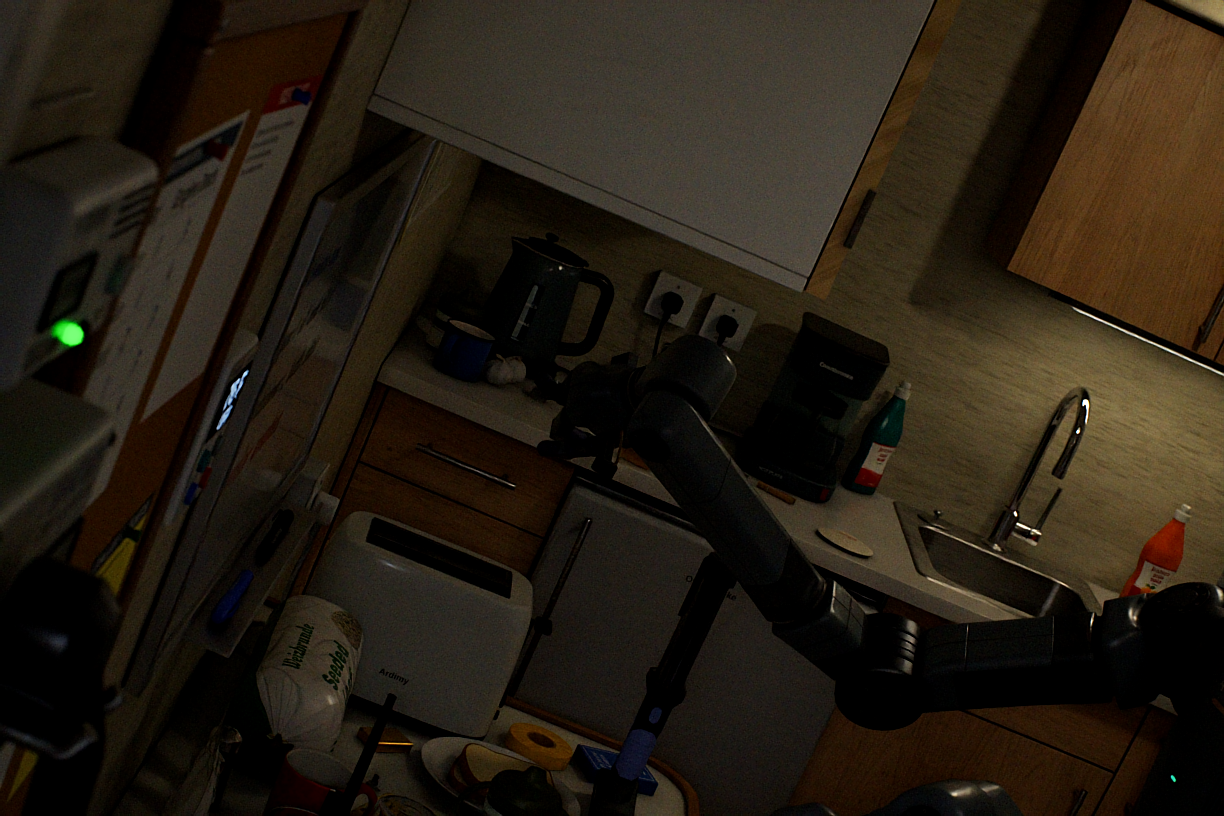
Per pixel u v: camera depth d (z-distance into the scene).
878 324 4.030
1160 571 3.994
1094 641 2.367
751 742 3.584
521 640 2.572
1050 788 3.624
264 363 1.659
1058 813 3.634
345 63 1.484
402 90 1.719
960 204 3.975
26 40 0.389
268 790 2.264
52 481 0.777
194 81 0.886
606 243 4.017
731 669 3.557
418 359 3.595
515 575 2.659
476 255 4.032
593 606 3.543
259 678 2.251
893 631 2.452
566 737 2.754
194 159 0.989
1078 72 3.772
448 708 2.565
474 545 3.570
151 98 0.887
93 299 0.794
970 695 2.417
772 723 3.575
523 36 1.706
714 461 2.302
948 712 3.601
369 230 2.070
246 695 2.248
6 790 1.232
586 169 1.727
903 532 3.855
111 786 1.986
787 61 1.702
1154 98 3.620
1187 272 3.683
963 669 2.398
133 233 0.816
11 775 1.228
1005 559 3.995
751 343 4.048
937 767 3.624
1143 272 3.686
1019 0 3.889
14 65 0.389
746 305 4.021
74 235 0.717
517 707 2.775
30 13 0.384
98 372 0.977
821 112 1.710
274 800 2.125
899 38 1.694
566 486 3.541
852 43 1.697
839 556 3.508
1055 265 3.690
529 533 3.563
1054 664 2.367
